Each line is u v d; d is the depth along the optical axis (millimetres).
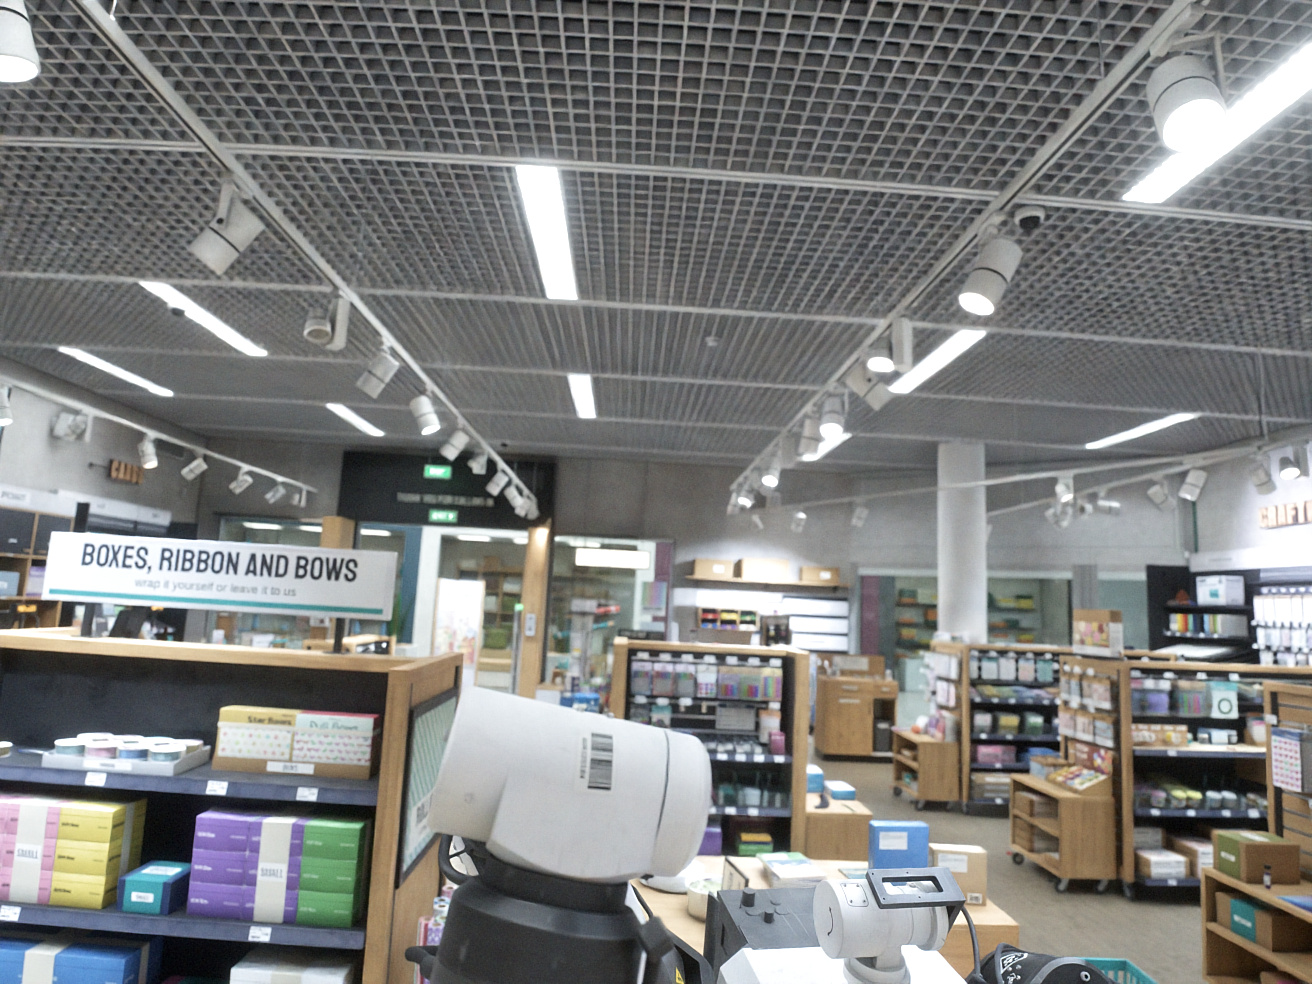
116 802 1756
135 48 1701
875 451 8960
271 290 4953
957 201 3444
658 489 10230
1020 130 2906
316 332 3003
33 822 1687
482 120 3113
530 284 4675
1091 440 7854
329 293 4951
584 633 7994
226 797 1967
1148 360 5352
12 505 6360
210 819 1705
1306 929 2758
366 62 2743
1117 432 7437
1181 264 3902
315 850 1699
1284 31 2298
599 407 7575
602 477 10230
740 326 5172
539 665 9494
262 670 2018
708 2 2378
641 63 2709
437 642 7797
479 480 9999
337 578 2060
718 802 3746
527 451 10163
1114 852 4236
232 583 2048
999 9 2315
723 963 757
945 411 7060
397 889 1767
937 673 6402
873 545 10024
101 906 1663
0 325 5864
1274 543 6973
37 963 1619
